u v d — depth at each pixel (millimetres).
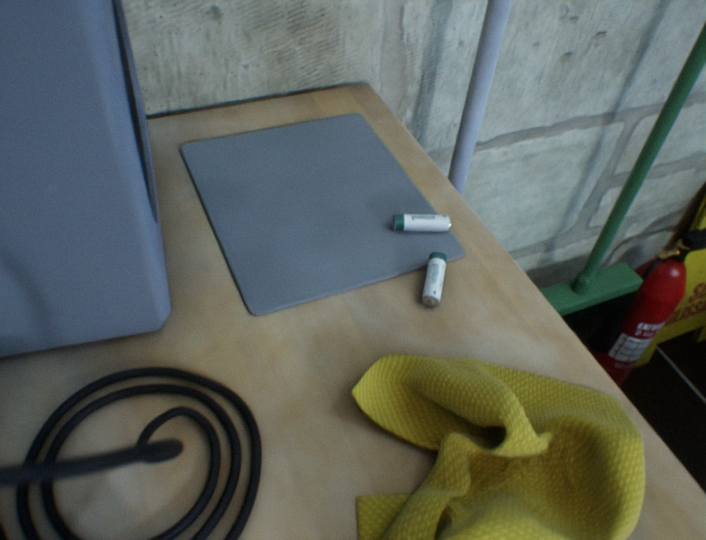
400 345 459
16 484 171
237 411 411
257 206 544
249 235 519
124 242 373
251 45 628
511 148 920
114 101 312
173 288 477
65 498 364
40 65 283
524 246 1143
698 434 1470
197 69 622
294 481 382
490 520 324
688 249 1199
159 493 370
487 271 518
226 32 607
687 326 1565
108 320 418
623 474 349
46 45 278
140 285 403
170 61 604
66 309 400
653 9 837
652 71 931
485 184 954
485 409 373
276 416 411
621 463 353
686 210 1315
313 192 563
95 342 438
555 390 441
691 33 906
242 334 453
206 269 493
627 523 338
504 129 884
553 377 452
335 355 448
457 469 373
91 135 316
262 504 371
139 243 379
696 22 894
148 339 443
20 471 172
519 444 359
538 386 443
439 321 478
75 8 270
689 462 1418
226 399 416
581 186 1073
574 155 999
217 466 379
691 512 391
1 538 340
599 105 935
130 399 410
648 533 380
